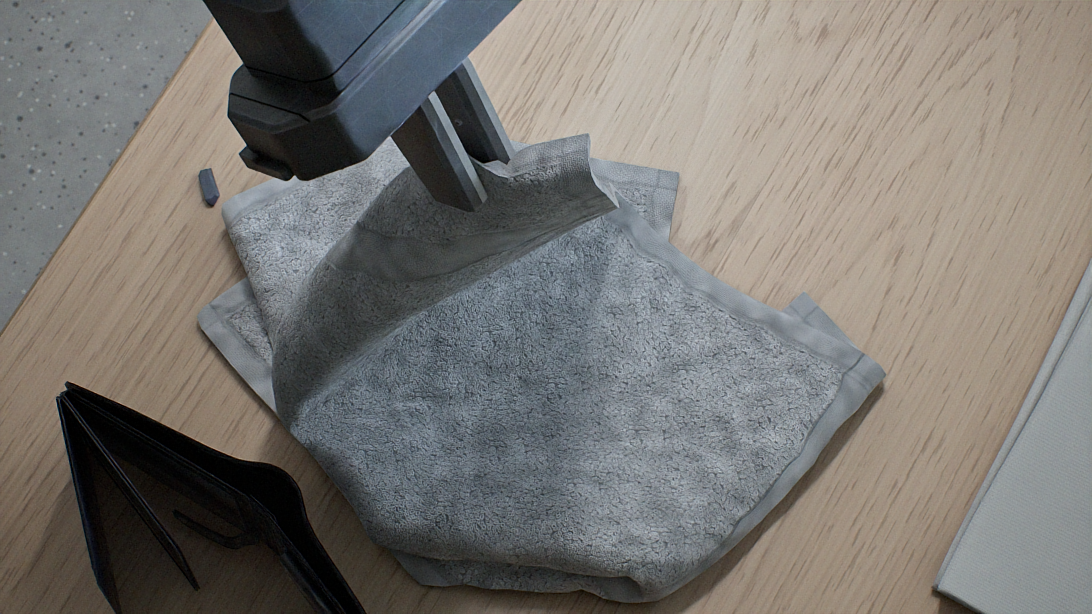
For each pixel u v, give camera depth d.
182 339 1.090
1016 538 1.053
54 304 1.096
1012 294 1.094
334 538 1.059
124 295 1.097
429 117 0.893
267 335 1.086
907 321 1.091
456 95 0.904
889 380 1.081
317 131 0.855
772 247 1.103
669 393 1.071
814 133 1.121
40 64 2.080
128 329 1.092
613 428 1.060
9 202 2.038
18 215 2.035
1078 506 1.059
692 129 1.122
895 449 1.071
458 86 0.900
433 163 0.913
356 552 1.057
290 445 1.073
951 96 1.127
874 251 1.102
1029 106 1.125
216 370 1.085
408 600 1.050
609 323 1.074
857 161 1.116
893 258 1.100
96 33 2.090
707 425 1.063
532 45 1.137
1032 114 1.123
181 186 1.114
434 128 0.897
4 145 2.056
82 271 1.101
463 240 0.956
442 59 0.875
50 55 2.083
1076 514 1.058
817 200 1.110
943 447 1.071
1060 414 1.072
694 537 1.034
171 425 1.077
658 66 1.133
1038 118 1.123
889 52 1.134
